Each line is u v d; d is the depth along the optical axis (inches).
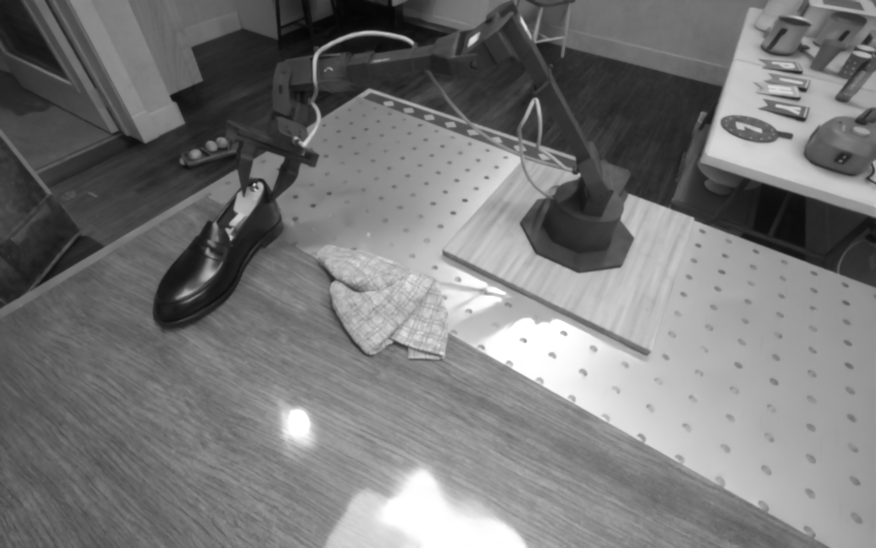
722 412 23.48
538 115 23.37
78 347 24.59
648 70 138.96
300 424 22.08
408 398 23.27
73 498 19.40
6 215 63.75
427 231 32.43
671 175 98.95
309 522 19.13
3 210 63.26
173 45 102.14
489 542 18.88
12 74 119.91
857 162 48.08
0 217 62.86
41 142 98.03
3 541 18.21
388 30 153.95
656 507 20.09
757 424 23.09
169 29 99.84
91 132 101.63
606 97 124.65
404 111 114.09
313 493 19.93
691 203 75.84
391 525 19.17
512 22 21.28
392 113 44.40
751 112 59.41
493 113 115.55
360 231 32.14
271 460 20.84
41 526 18.63
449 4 144.37
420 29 155.87
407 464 20.96
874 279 61.07
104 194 86.52
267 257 29.92
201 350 24.76
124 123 98.06
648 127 113.69
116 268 28.70
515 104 119.53
